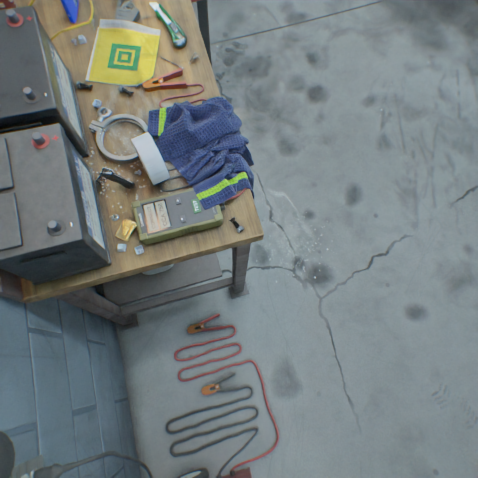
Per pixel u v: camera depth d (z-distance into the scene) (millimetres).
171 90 1125
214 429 1665
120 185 1036
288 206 1975
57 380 1073
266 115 2130
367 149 2076
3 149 828
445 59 2242
